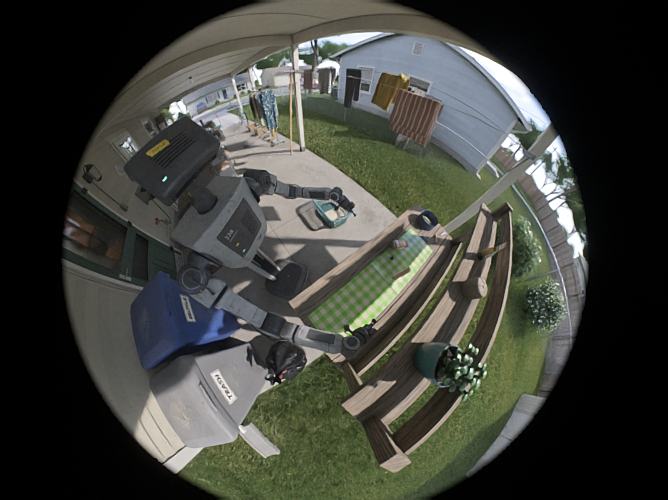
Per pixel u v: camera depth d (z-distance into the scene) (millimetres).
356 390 257
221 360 733
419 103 545
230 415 414
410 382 250
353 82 855
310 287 768
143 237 941
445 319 314
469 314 315
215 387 503
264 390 1105
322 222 1957
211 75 1390
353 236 1881
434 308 332
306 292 757
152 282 557
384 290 768
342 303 737
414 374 259
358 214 2036
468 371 142
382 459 88
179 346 485
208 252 327
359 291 764
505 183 500
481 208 531
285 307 1498
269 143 2993
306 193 756
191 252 303
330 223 1793
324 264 1712
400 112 705
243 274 1627
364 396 242
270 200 2114
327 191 701
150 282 559
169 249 1413
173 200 177
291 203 2090
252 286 1574
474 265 385
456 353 184
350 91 965
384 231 930
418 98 522
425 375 208
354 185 2303
